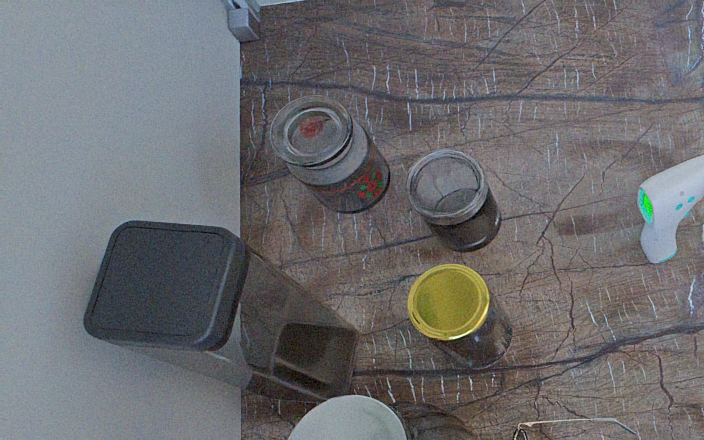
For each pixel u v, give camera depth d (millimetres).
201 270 509
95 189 570
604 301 764
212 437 673
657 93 837
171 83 700
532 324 756
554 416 728
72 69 566
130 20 651
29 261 493
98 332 496
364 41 858
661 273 773
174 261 511
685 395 734
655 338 752
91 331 496
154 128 661
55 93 543
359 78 843
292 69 846
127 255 513
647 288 768
